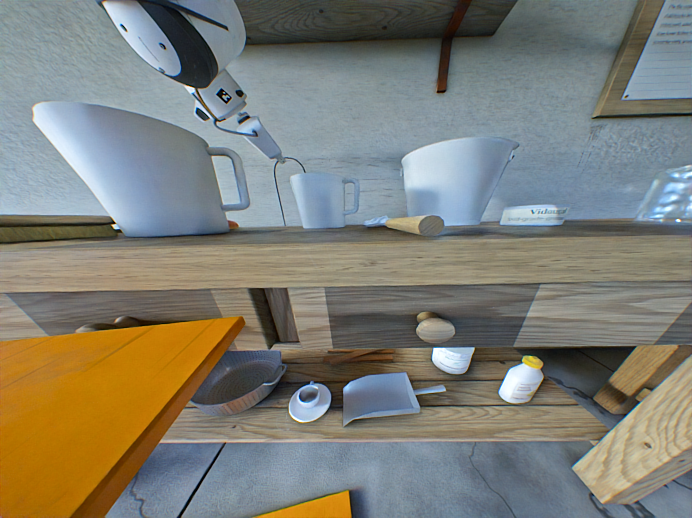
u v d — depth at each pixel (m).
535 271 0.137
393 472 0.505
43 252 0.133
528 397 0.515
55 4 0.458
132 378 0.089
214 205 0.282
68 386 0.085
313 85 0.521
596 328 0.191
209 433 0.469
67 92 0.530
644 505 0.437
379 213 0.671
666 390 0.339
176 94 0.531
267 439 0.454
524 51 0.489
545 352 0.934
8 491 0.052
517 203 0.654
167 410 0.075
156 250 0.131
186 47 0.226
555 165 0.603
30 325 0.194
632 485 0.391
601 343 0.200
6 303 0.182
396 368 0.659
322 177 0.355
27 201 0.660
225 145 0.584
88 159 0.199
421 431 0.462
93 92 0.530
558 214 0.292
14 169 0.616
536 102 0.534
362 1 0.394
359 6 0.403
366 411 0.508
